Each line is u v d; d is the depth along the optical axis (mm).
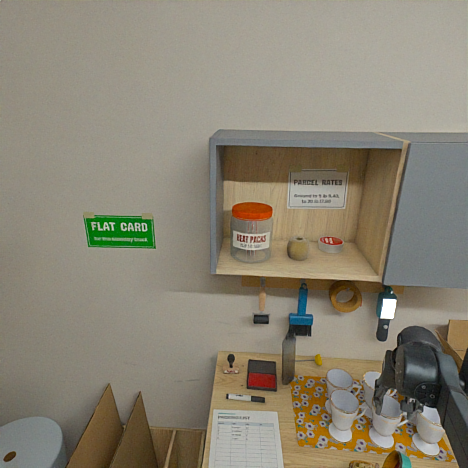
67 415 1641
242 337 1438
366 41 1040
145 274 1359
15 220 1309
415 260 971
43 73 1123
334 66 1067
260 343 1443
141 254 1330
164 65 1093
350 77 1075
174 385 1547
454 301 1322
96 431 1390
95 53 1093
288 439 1100
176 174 1212
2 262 1375
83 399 1603
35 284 1402
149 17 1050
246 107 1122
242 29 1047
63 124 1175
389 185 958
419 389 692
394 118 1109
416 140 901
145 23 1056
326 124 1126
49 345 1506
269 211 1046
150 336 1462
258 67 1079
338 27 1032
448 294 1314
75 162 1218
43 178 1245
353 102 1099
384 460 1052
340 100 1099
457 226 930
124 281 1376
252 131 1090
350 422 1068
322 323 1391
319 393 1266
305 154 1149
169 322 1432
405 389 705
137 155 1196
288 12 1025
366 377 1192
